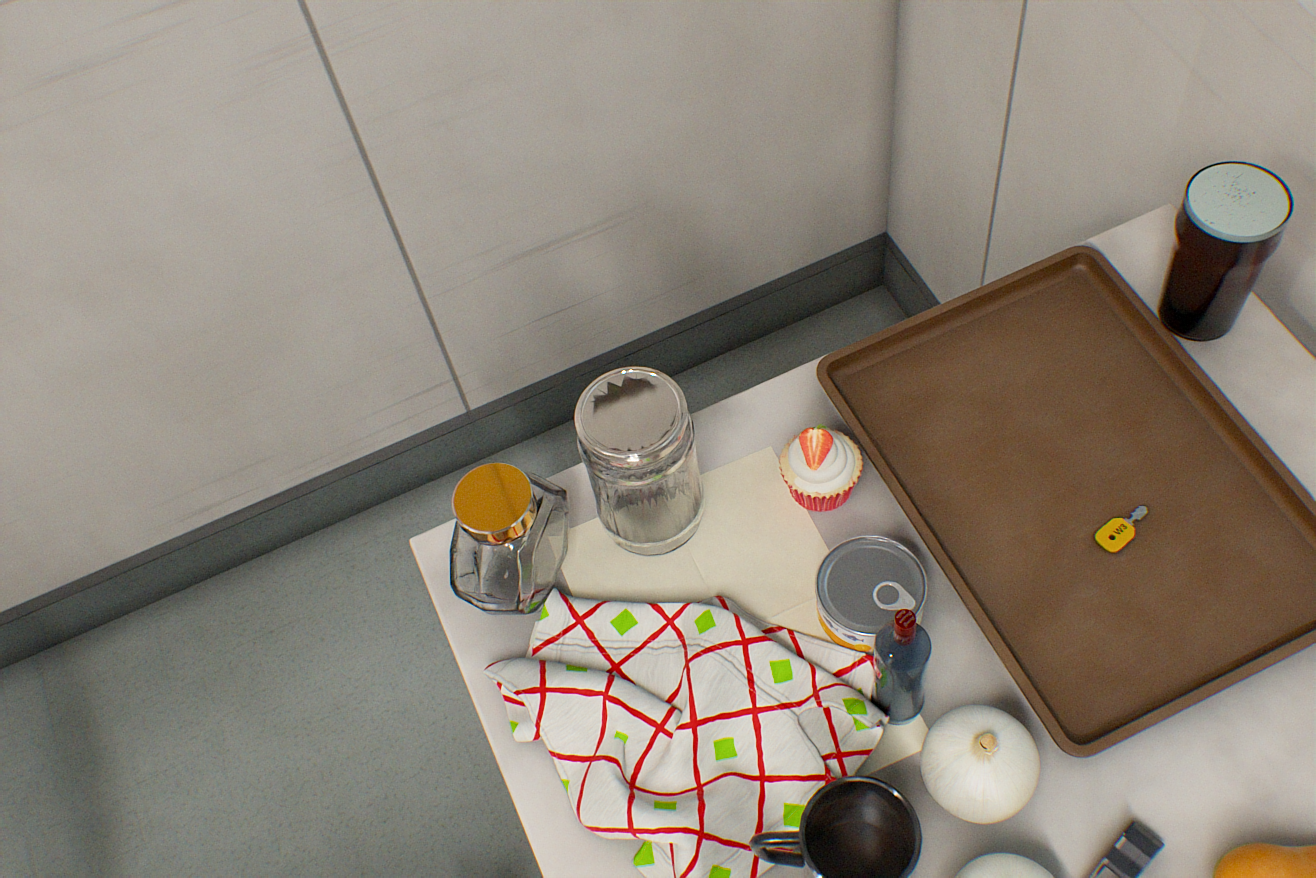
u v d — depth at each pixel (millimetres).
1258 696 1027
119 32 1308
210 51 1365
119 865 1818
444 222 1686
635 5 1552
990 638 1052
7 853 1843
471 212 1692
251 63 1396
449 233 1704
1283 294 1239
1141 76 1305
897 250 2094
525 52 1536
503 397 2012
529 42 1528
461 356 1898
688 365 2151
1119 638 1059
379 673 1931
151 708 1937
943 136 1772
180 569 1995
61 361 1594
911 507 1120
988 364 1208
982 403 1187
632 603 1096
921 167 1879
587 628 1095
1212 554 1089
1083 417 1169
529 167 1676
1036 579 1093
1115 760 1012
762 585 1118
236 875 1795
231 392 1757
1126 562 1093
